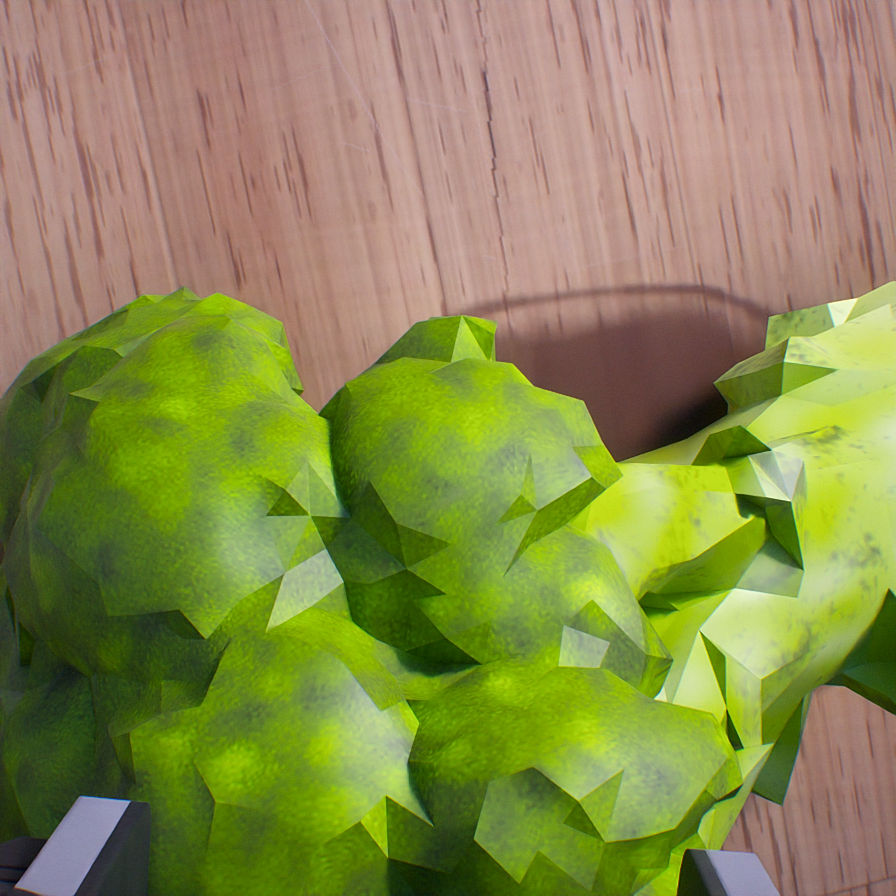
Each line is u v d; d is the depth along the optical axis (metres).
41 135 0.322
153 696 0.224
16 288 0.325
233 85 0.325
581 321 0.341
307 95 0.327
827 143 0.343
